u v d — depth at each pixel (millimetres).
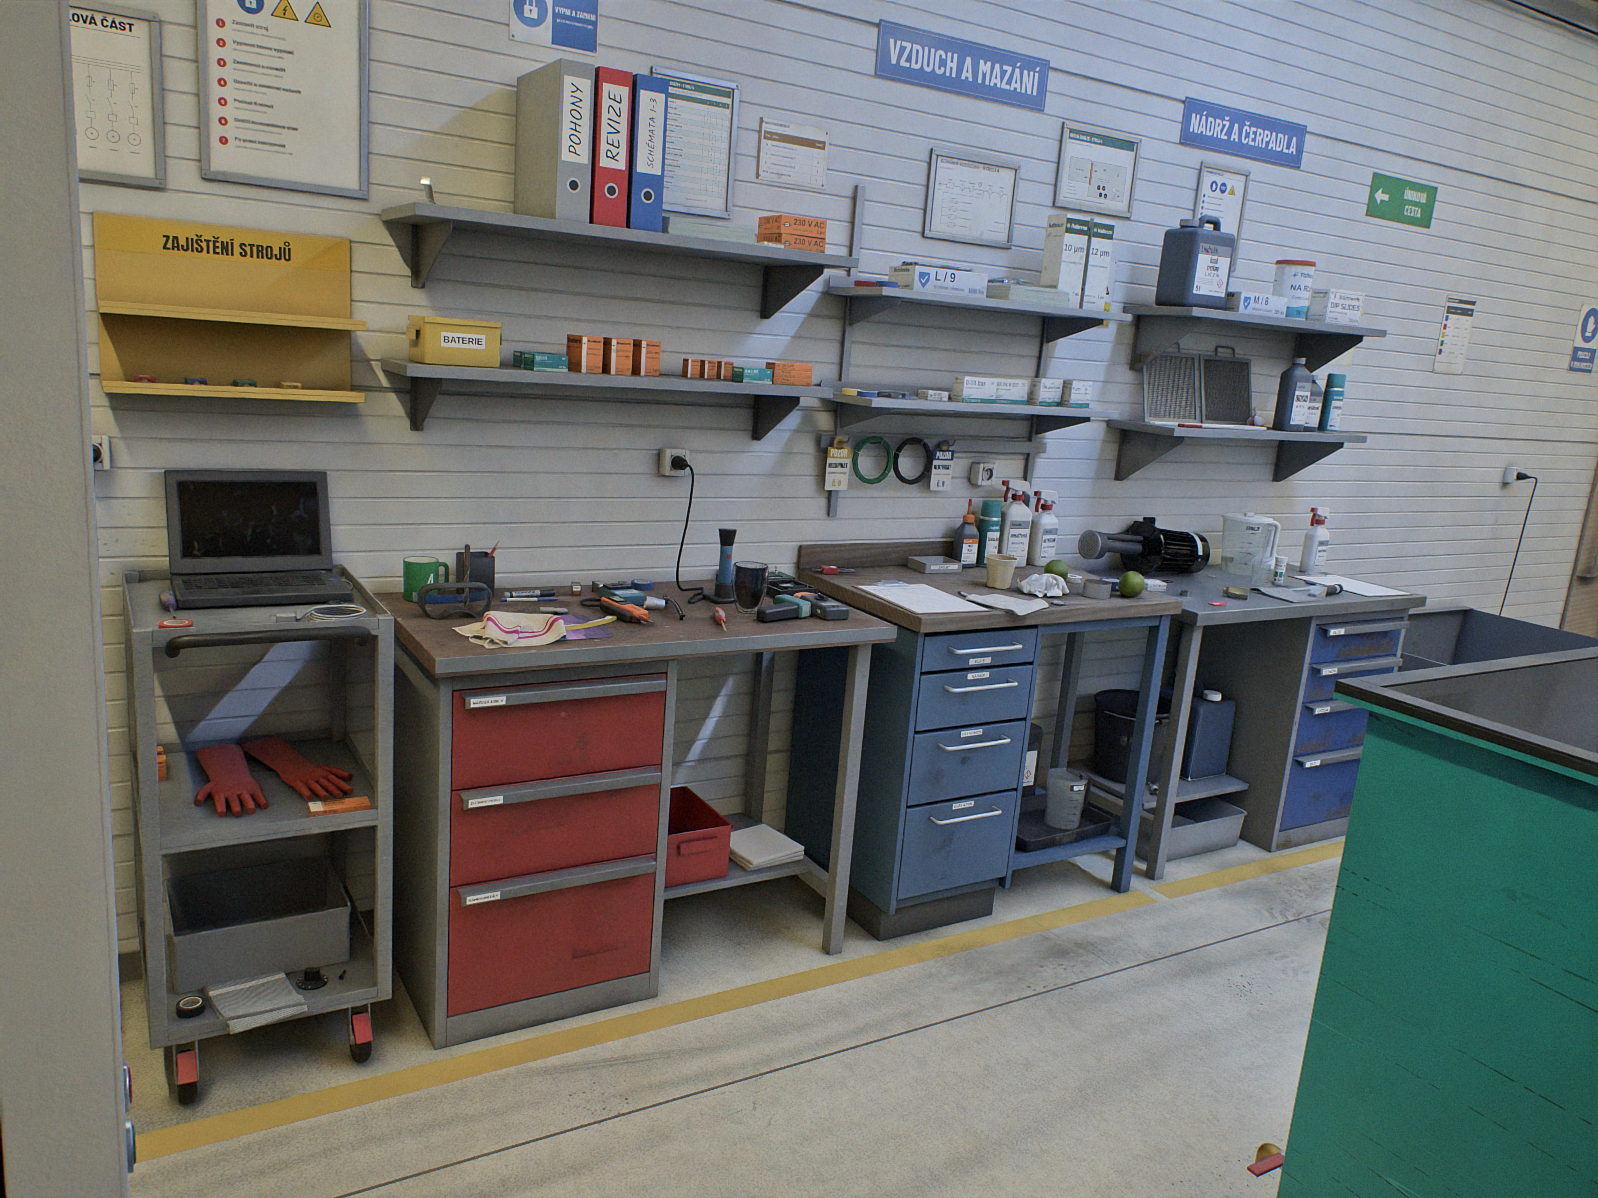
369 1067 2436
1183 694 3490
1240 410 4075
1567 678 1782
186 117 2360
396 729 2685
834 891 2987
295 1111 2287
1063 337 3548
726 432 3137
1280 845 3919
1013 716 3115
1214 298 3636
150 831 2134
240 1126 2235
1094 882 3573
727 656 3297
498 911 2511
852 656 2868
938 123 3256
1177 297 3603
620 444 2990
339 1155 2180
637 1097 2409
